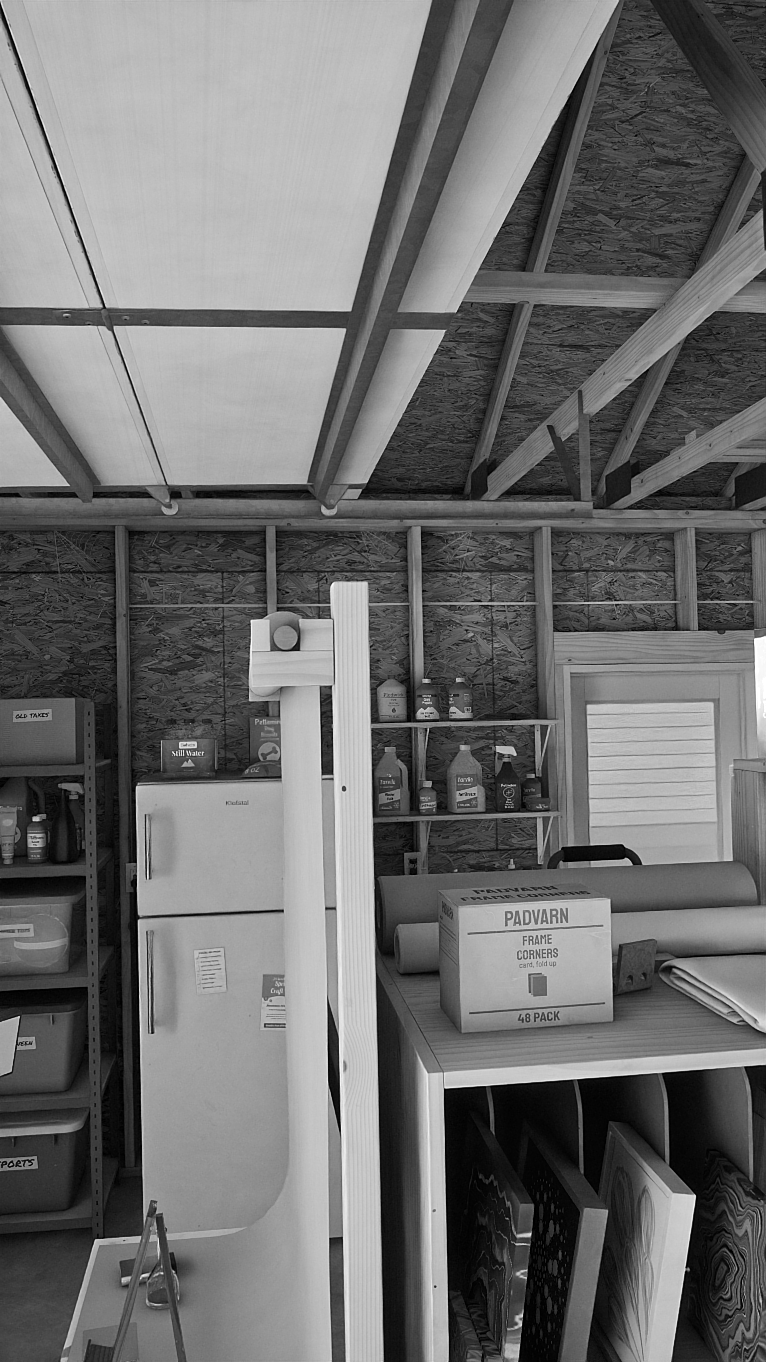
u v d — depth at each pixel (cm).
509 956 121.5
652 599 459.5
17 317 153.0
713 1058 111.7
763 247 192.4
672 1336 130.7
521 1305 116.1
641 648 443.4
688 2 221.8
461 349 386.0
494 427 412.6
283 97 100.6
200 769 365.3
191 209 122.5
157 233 128.3
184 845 347.1
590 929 123.3
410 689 442.6
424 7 88.1
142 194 118.4
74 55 92.7
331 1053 146.0
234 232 128.9
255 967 349.0
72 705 368.7
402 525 431.1
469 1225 136.5
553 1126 151.8
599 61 282.7
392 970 150.3
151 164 112.0
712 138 315.9
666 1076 171.8
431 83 98.2
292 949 197.6
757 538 460.7
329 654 108.4
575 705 452.9
